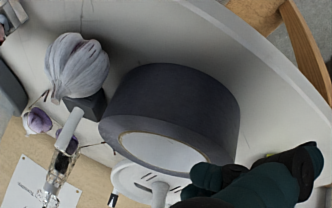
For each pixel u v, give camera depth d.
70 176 0.474
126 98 0.135
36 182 0.417
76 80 0.124
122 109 0.129
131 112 0.124
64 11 0.125
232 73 0.135
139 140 0.199
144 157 0.197
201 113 0.125
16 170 0.398
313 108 0.133
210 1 0.117
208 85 0.138
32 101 0.312
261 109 0.156
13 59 0.207
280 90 0.132
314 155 0.053
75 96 0.137
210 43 0.120
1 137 0.408
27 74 0.229
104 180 0.515
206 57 0.131
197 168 0.093
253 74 0.129
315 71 0.319
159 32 0.124
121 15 0.119
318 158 0.053
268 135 0.184
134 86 0.140
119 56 0.153
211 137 0.121
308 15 0.688
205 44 0.122
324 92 0.279
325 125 0.143
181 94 0.128
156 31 0.124
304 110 0.139
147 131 0.135
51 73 0.123
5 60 0.217
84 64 0.121
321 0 0.589
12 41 0.173
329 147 0.167
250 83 0.137
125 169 0.312
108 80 0.185
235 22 0.118
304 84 0.136
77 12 0.124
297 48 0.400
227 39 0.114
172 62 0.144
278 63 0.124
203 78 0.140
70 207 0.434
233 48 0.118
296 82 0.128
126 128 0.141
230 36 0.111
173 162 0.201
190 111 0.123
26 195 0.384
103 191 0.499
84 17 0.127
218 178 0.086
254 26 0.657
